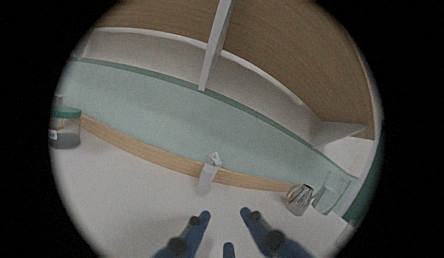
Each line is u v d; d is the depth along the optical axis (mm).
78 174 90
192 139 308
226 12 91
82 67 168
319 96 224
